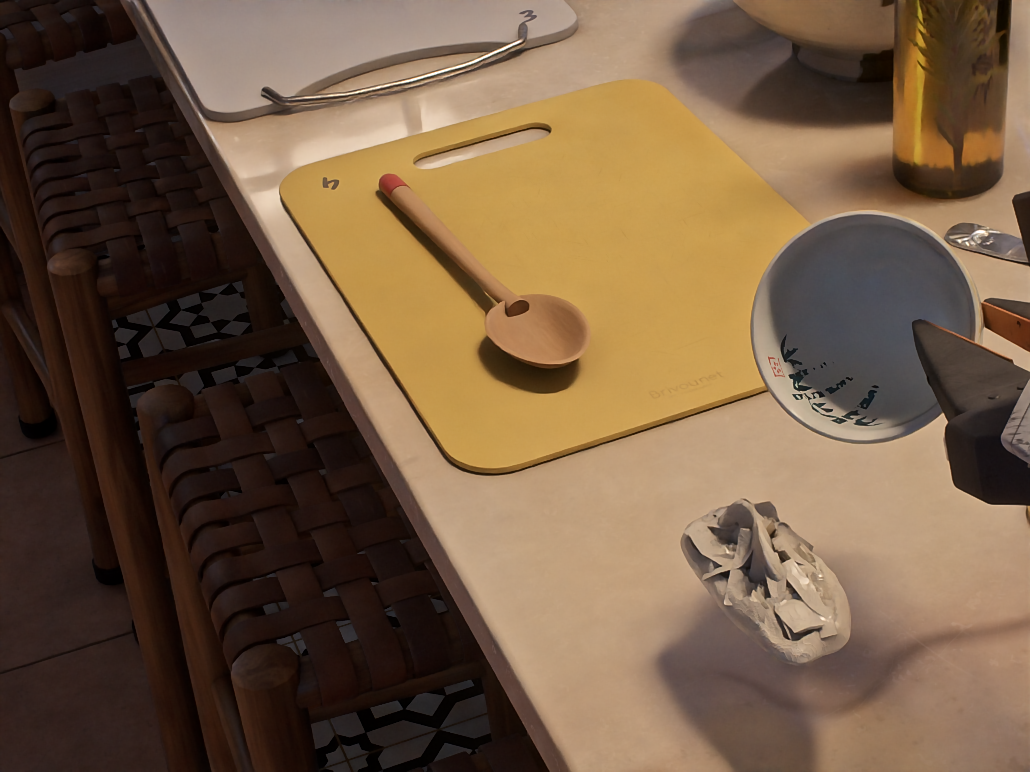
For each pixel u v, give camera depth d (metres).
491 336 1.047
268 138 1.284
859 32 1.203
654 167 1.202
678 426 1.008
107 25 2.119
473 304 1.104
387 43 1.357
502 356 1.062
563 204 1.178
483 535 0.955
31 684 2.320
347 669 1.306
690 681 0.866
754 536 0.809
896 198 1.159
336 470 1.470
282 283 1.179
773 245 1.123
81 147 1.891
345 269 1.144
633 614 0.902
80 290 1.712
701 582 0.915
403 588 1.355
